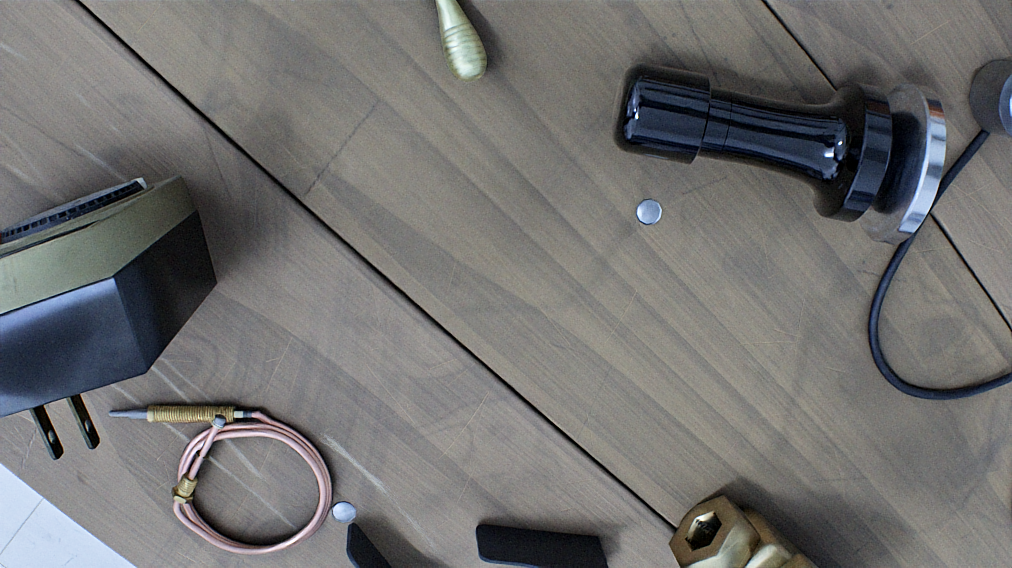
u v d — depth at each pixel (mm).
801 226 327
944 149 264
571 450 346
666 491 358
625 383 339
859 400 356
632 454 350
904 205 274
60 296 209
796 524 373
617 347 334
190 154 291
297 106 291
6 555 1312
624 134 281
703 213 321
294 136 294
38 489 324
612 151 309
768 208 323
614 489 354
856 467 367
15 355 213
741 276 331
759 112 280
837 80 311
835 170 279
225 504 335
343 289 313
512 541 343
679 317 333
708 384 344
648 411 344
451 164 304
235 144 295
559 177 310
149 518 333
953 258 340
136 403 317
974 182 331
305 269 309
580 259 321
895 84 314
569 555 341
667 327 334
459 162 304
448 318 322
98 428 319
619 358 335
